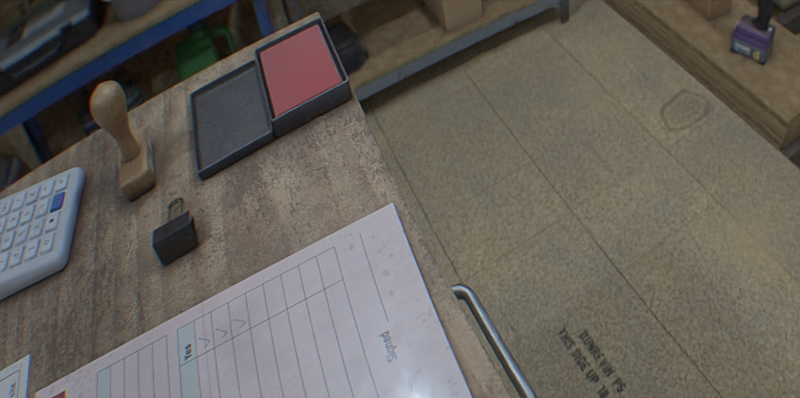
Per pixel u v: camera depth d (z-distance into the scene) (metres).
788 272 1.359
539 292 1.313
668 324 1.265
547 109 1.733
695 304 1.299
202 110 0.441
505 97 1.767
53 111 1.266
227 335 0.303
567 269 1.357
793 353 1.214
